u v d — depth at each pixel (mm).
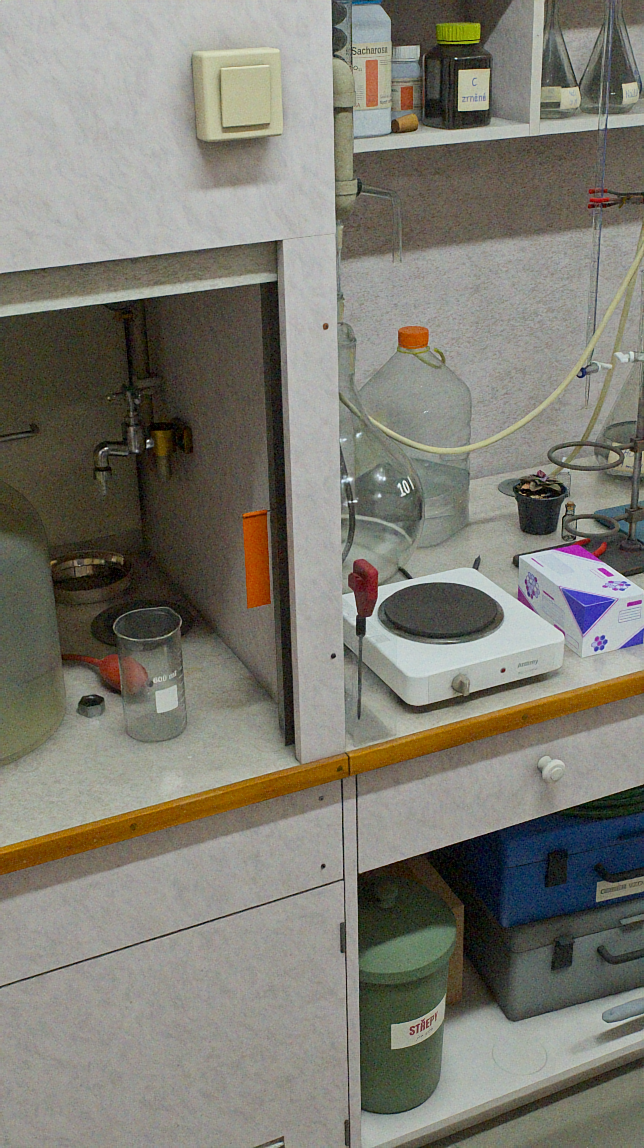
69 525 2158
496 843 2165
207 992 1768
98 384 2091
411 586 1954
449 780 1809
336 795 1736
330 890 1792
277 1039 1853
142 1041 1752
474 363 2468
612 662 1894
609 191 2001
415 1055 2057
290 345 1462
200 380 1840
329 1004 1870
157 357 1996
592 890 2225
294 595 1587
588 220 2457
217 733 1752
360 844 1784
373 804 1768
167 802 1615
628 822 2189
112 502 2174
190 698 1833
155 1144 1830
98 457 1894
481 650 1805
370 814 1772
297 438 1508
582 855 2188
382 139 2014
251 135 1325
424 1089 2105
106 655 1947
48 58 1250
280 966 1805
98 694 1848
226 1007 1792
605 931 2256
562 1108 2221
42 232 1307
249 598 1642
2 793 1641
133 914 1670
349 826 1765
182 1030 1774
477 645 1818
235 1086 1852
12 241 1298
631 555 2179
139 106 1301
